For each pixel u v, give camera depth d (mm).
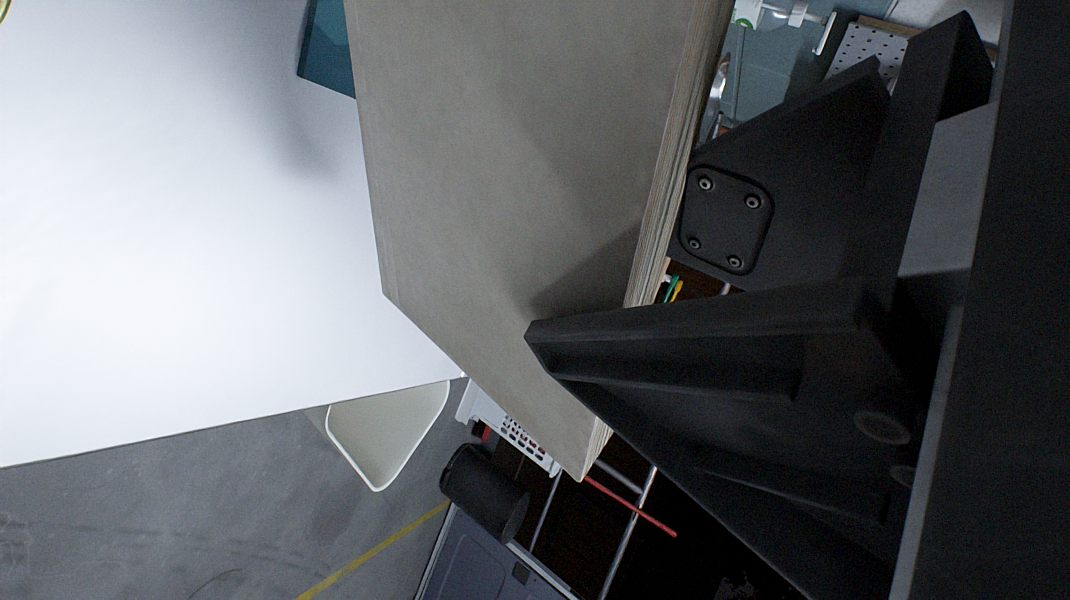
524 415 146
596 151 89
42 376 134
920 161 56
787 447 75
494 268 127
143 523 1108
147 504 1101
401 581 2638
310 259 207
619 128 84
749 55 988
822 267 95
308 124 183
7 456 132
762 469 84
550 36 87
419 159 132
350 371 259
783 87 1036
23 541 883
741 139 86
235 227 171
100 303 141
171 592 1251
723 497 93
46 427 139
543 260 112
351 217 220
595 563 10304
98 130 126
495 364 147
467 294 142
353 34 131
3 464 131
